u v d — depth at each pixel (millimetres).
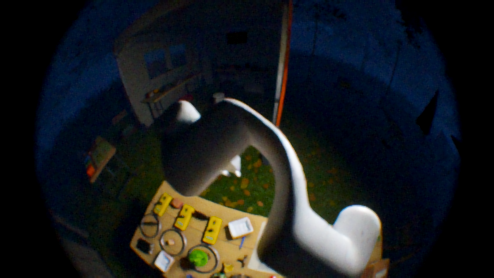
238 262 465
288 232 83
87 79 9952
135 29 747
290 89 4093
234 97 3329
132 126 1850
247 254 500
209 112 140
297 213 90
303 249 75
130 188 1394
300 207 94
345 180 1544
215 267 422
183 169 119
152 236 485
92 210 809
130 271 466
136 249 388
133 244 406
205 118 136
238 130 139
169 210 653
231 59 3625
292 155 116
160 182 1570
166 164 119
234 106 138
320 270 61
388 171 1510
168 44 2281
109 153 967
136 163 1768
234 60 3626
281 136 123
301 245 77
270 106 3130
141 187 1458
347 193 1391
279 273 76
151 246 435
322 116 2879
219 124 132
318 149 2031
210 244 533
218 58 3689
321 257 69
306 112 2959
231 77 4097
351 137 2309
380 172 1536
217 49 3451
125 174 1557
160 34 1869
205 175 132
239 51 3370
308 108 3092
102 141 1111
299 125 2563
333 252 70
